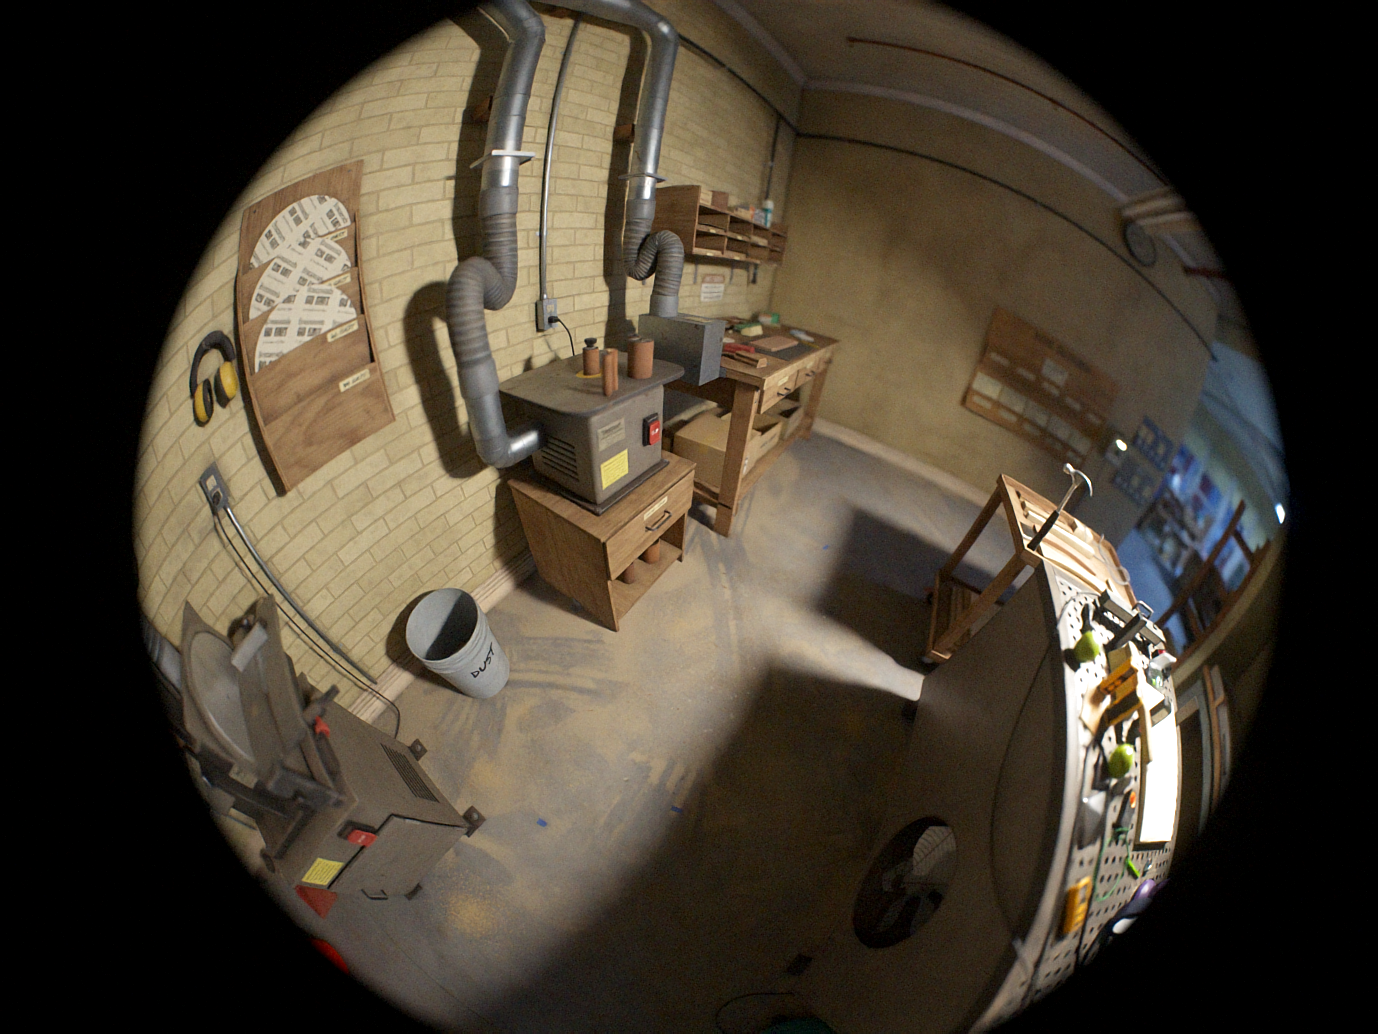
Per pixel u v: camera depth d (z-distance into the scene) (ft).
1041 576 2.195
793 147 5.069
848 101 3.463
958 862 1.220
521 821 2.528
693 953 1.658
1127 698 0.952
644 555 5.060
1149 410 3.584
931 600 5.320
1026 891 0.539
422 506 3.025
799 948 1.689
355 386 1.639
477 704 3.417
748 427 4.690
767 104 3.297
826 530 6.571
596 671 4.080
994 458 7.309
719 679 4.214
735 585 5.376
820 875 2.404
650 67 1.438
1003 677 2.164
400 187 1.079
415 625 2.962
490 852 2.137
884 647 4.735
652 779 3.190
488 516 3.977
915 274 5.954
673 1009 0.991
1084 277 3.303
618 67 1.420
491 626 4.264
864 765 3.418
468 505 3.623
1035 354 5.272
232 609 0.921
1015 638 2.257
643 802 2.978
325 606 2.085
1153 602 5.866
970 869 1.067
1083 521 6.302
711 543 5.988
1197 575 1.920
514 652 4.057
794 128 4.288
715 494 5.874
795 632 4.842
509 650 4.062
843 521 6.840
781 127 4.274
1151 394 3.349
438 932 1.024
